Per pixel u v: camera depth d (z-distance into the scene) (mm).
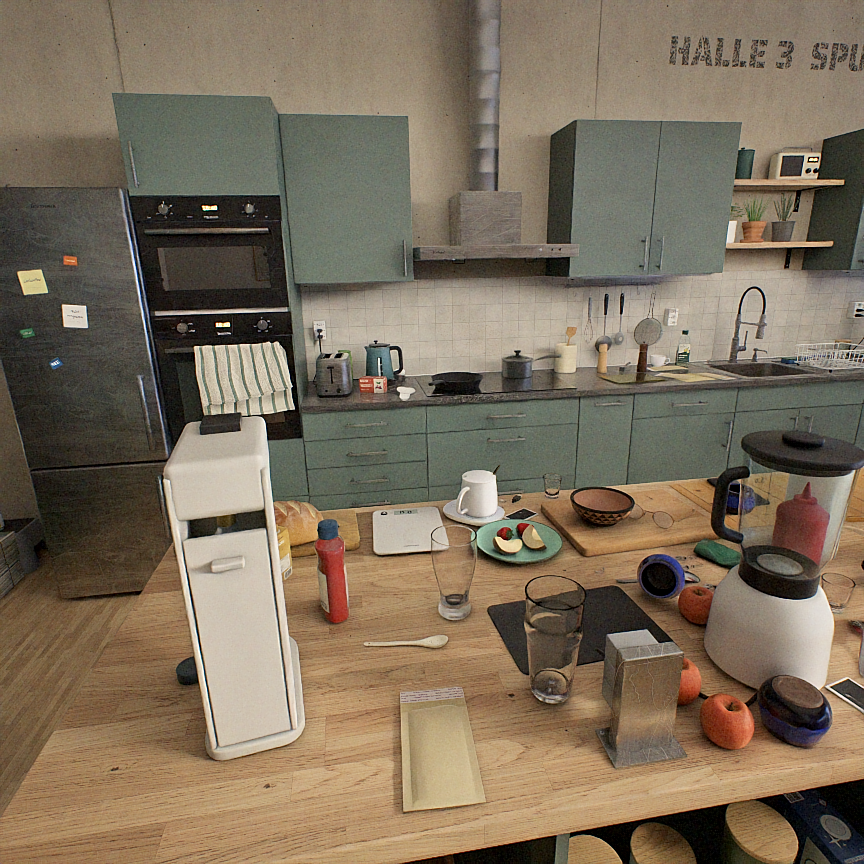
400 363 2986
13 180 2622
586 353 3332
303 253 2595
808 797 981
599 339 3319
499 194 2706
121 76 2571
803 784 691
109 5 2487
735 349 3337
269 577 657
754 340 3488
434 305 3102
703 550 1168
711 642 856
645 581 1054
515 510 1416
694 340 3422
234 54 2617
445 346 3180
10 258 2145
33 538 2951
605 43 2860
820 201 3237
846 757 696
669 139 2712
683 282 3299
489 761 701
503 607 1011
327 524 952
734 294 3375
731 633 812
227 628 659
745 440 782
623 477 2943
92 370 2311
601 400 2791
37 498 2428
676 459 2963
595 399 2784
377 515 1364
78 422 2363
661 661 671
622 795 653
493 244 2771
